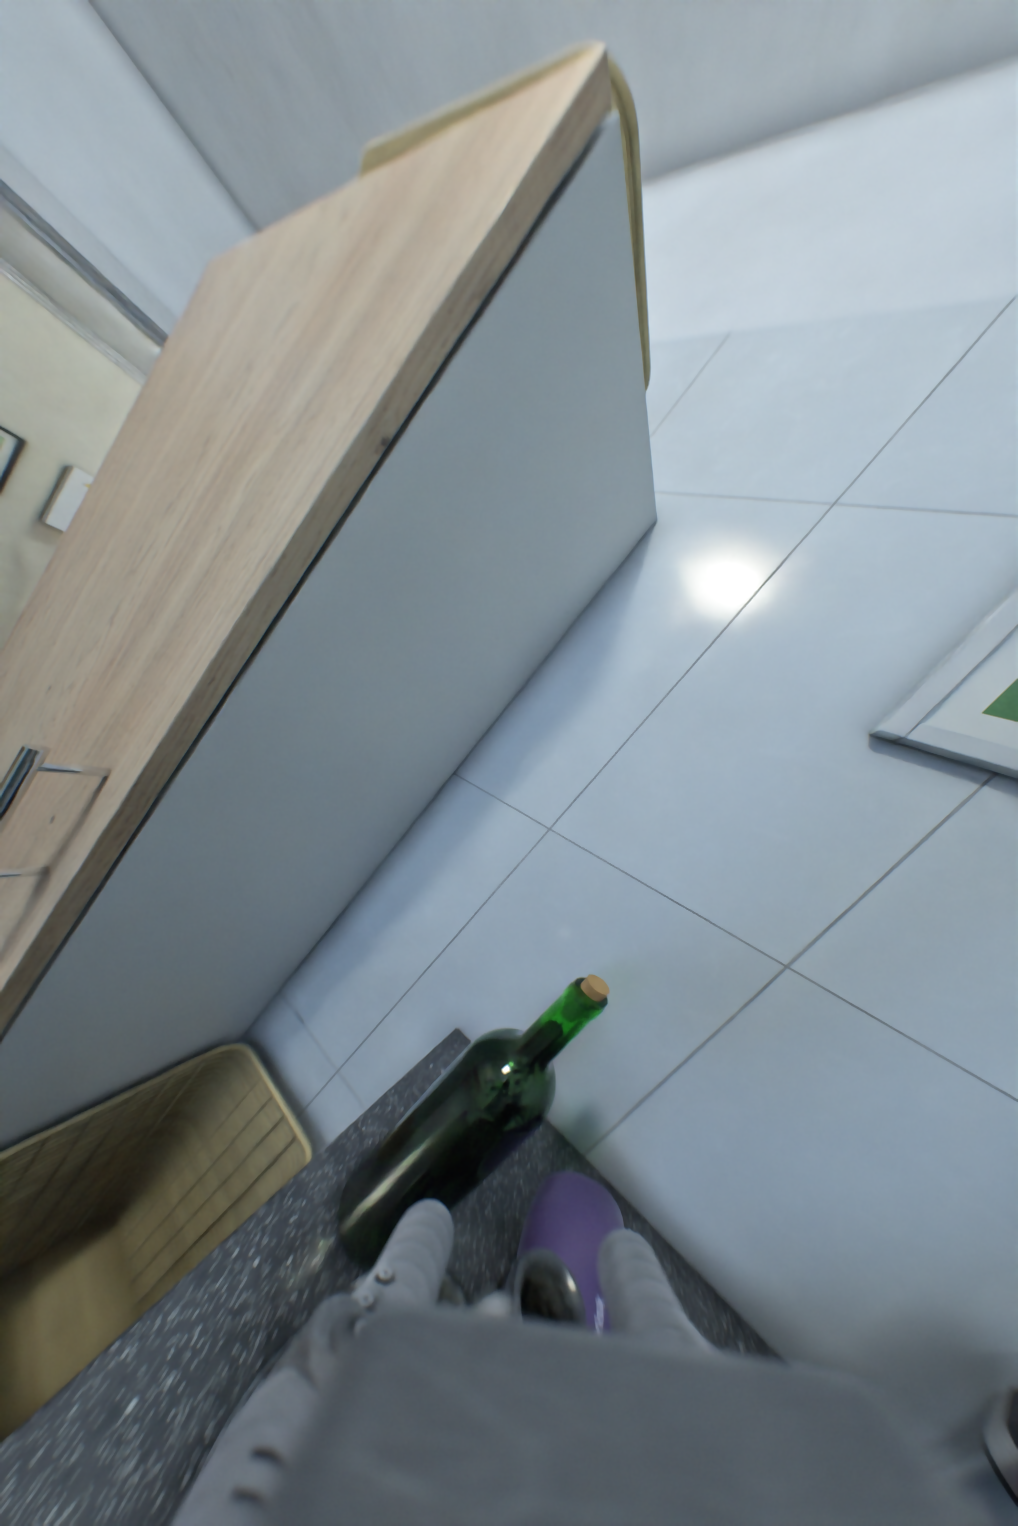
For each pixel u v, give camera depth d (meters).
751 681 0.404
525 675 0.509
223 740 0.280
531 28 0.523
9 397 1.788
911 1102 0.299
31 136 0.737
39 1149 0.420
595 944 0.422
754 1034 0.348
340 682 0.317
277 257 0.325
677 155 0.569
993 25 0.400
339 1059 0.542
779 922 0.356
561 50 0.529
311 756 0.346
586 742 0.471
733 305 0.502
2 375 1.743
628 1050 0.389
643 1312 0.064
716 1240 0.333
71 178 0.785
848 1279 0.296
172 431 0.358
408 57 0.595
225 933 0.426
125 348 1.812
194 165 0.864
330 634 0.284
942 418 0.375
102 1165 0.535
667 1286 0.071
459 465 0.268
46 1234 0.543
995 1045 0.286
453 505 0.284
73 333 1.795
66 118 0.747
